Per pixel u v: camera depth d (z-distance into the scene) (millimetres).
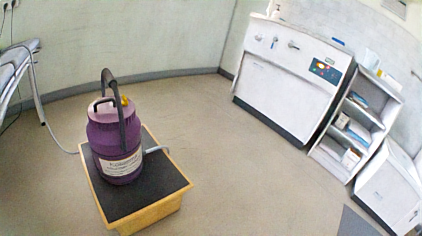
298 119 1230
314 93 1081
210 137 1203
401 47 652
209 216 724
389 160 636
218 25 1904
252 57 1386
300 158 1228
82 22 926
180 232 628
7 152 526
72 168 701
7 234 210
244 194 868
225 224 703
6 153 516
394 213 570
